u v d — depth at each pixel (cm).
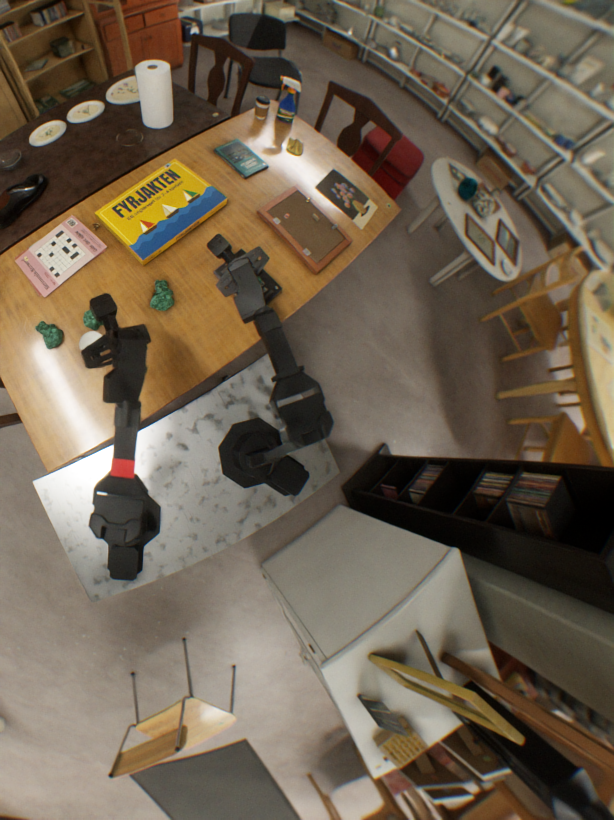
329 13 144.6
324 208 83.1
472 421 74.1
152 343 90.6
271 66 143.0
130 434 50.9
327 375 128.2
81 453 87.2
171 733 44.9
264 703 66.8
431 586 24.3
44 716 101.6
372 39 124.5
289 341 140.7
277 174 92.5
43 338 102.0
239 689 79.0
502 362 67.2
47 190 122.9
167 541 76.8
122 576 72.6
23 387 99.0
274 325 50.9
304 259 80.2
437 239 111.4
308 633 47.7
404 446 97.1
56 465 88.2
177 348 87.8
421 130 126.5
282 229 84.9
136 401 50.5
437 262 109.5
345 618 41.6
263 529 116.7
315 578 71.7
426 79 101.8
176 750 34.1
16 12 163.6
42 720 100.1
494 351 73.1
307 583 72.6
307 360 134.4
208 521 75.0
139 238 97.3
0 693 115.7
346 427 116.4
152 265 97.8
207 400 86.3
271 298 81.2
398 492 80.1
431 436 89.2
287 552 103.1
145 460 86.8
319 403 42.2
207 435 83.2
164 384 85.9
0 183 133.3
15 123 227.2
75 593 134.0
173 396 84.1
